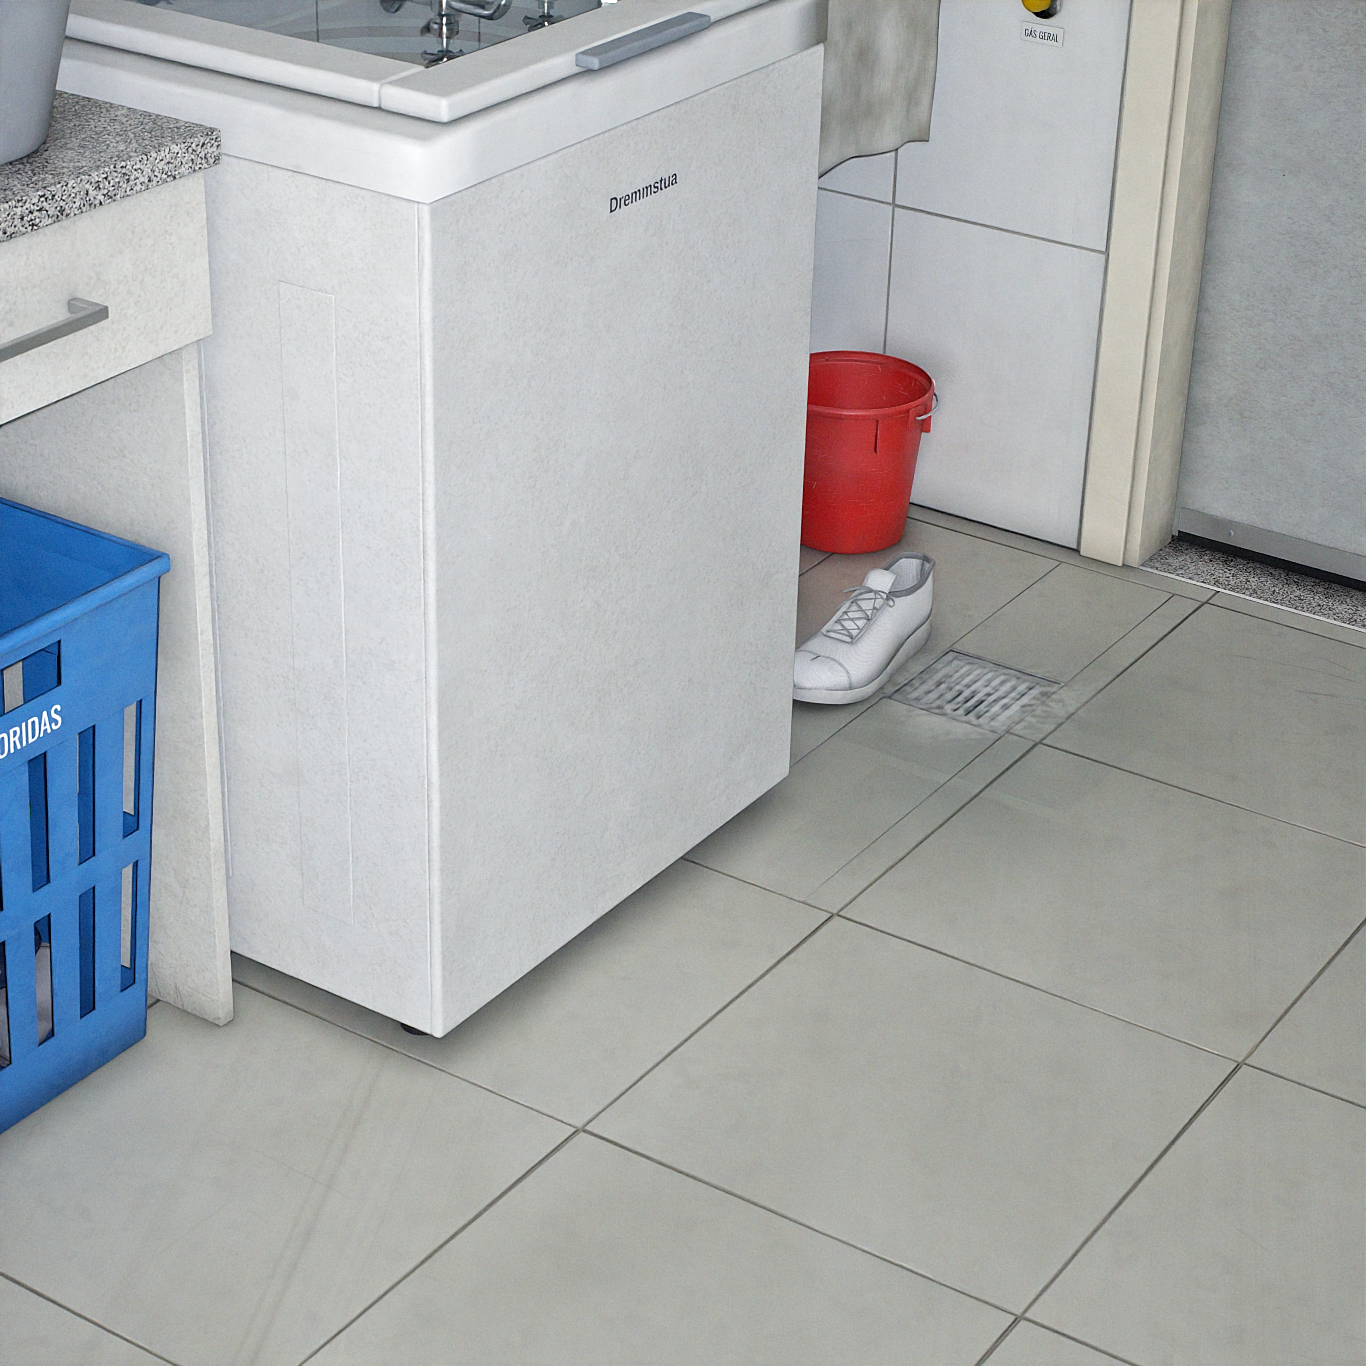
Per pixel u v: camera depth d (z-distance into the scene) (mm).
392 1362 2366
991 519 3838
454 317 2413
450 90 2361
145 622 2547
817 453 3683
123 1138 2621
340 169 2376
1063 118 3556
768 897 3013
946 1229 2537
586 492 2662
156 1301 2425
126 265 2342
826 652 3392
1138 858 3100
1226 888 3051
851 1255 2503
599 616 2743
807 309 2915
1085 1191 2590
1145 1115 2693
